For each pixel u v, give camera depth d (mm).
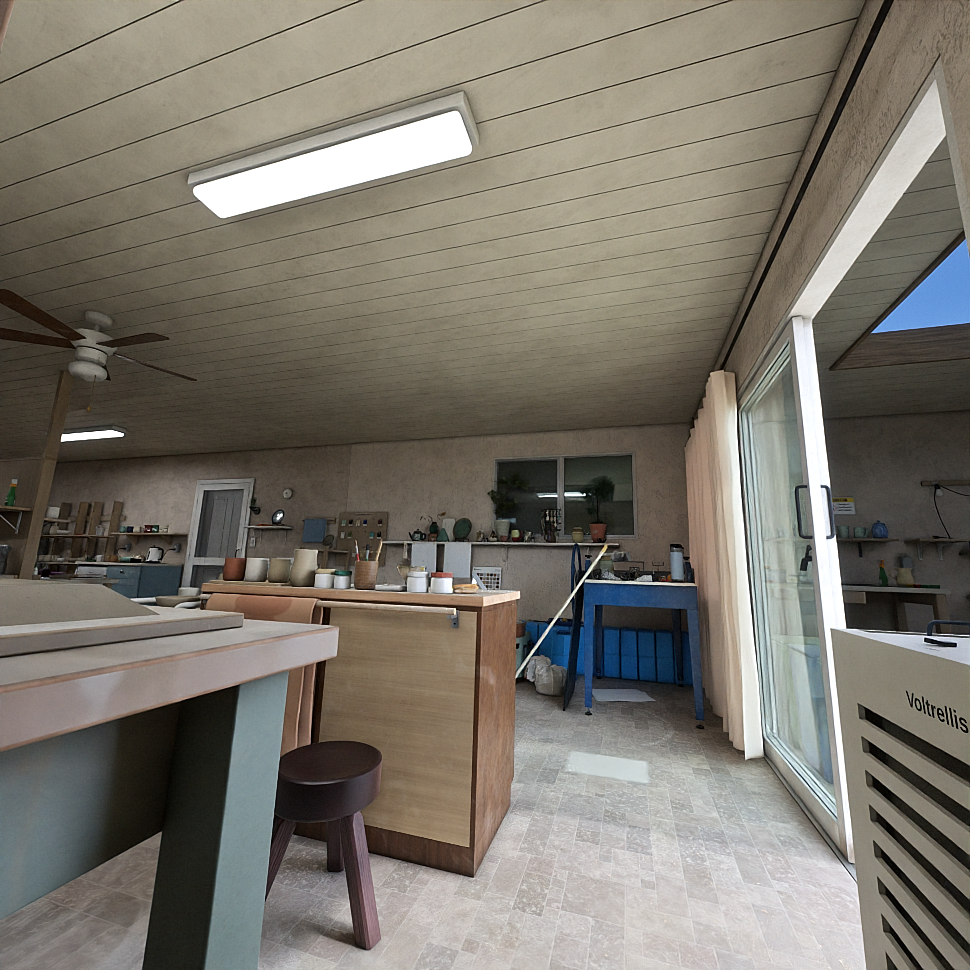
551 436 5015
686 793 1961
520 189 1857
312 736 1627
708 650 3250
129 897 1263
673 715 3050
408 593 1617
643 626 4385
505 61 1392
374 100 1520
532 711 3048
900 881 581
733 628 2484
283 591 1773
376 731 1560
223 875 347
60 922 1169
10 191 1943
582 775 2106
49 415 4988
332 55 1389
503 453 5144
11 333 2744
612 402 4135
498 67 1409
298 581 1804
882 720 680
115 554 6644
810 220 1615
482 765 1493
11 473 3733
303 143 1658
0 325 3073
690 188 1829
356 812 1192
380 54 1383
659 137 1619
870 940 649
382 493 5512
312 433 5381
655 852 1537
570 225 2042
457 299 2626
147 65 1432
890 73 1123
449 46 1356
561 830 1652
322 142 1629
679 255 2213
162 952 340
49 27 1337
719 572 2804
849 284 2316
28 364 3683
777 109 1511
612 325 2854
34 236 2211
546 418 4617
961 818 634
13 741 209
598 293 2532
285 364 3545
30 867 283
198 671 299
